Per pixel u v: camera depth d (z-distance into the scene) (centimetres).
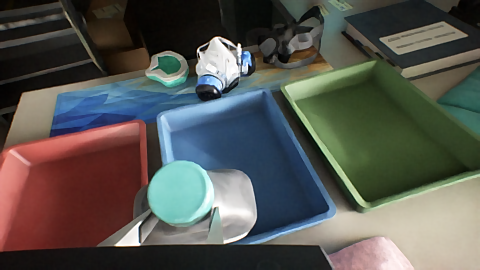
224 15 275.2
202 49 275.0
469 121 67.5
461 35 82.5
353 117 72.3
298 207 57.3
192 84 85.7
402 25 88.5
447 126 63.5
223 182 21.5
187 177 17.3
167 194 16.9
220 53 75.1
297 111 67.2
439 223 54.4
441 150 64.3
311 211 56.6
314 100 77.3
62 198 62.6
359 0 123.4
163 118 69.8
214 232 14.9
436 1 106.1
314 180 54.8
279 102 78.3
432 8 93.0
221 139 70.4
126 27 216.6
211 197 17.8
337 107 75.0
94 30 215.7
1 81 164.4
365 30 88.6
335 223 55.2
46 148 67.2
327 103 76.2
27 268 8.1
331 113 73.7
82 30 171.0
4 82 167.2
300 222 49.5
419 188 52.5
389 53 80.2
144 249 8.9
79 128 76.4
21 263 8.4
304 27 91.2
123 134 69.6
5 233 58.2
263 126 72.3
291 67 80.0
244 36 247.0
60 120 78.9
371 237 53.2
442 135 65.0
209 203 17.4
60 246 55.8
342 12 118.3
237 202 21.9
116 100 83.0
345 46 93.3
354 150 65.6
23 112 82.0
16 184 64.0
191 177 17.3
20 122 79.4
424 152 64.2
